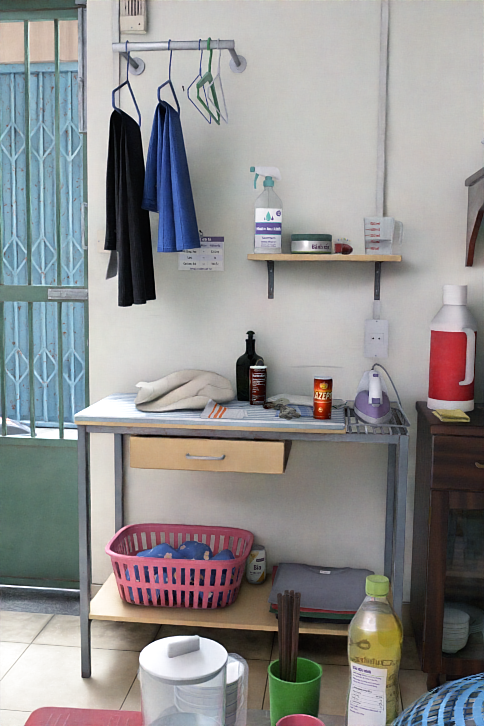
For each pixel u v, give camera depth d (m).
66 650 2.593
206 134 2.617
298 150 2.587
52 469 3.023
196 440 2.272
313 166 2.587
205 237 2.653
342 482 2.694
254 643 2.660
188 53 2.594
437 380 2.436
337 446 2.682
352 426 2.668
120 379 2.746
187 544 2.565
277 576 2.541
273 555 2.751
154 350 2.720
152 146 2.342
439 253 2.571
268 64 2.568
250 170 2.505
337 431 2.225
